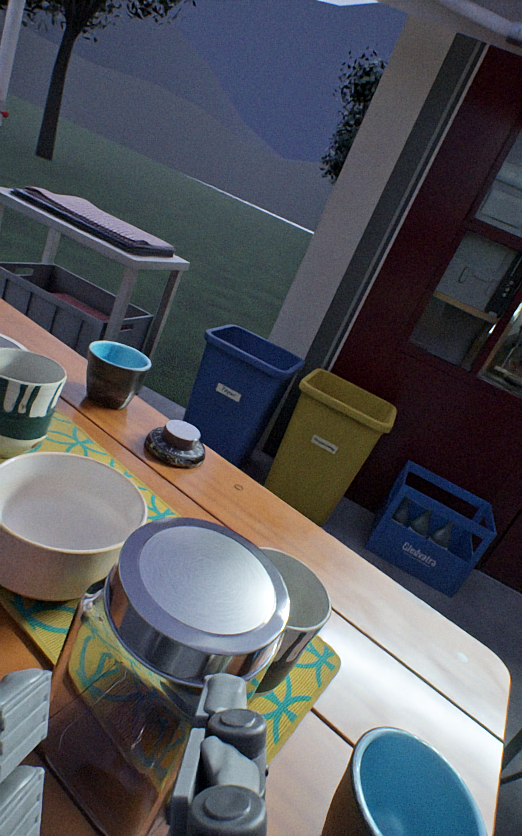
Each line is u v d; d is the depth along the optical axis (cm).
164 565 27.5
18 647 36.6
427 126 204.7
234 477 70.0
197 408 219.9
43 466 46.4
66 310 211.9
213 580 28.1
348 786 30.1
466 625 197.7
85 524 48.2
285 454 212.1
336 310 232.5
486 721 48.6
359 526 232.4
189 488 63.3
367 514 245.8
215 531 32.0
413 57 200.8
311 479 211.2
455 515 201.5
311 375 214.5
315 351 239.8
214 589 27.5
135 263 194.6
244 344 238.7
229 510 62.5
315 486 211.5
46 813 28.8
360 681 46.7
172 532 30.2
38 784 15.3
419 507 235.6
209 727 12.6
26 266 237.5
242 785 11.0
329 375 229.9
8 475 43.6
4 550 36.7
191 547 29.7
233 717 13.0
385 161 212.3
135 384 71.9
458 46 195.5
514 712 165.6
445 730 45.7
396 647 52.8
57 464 47.1
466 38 194.1
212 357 210.9
